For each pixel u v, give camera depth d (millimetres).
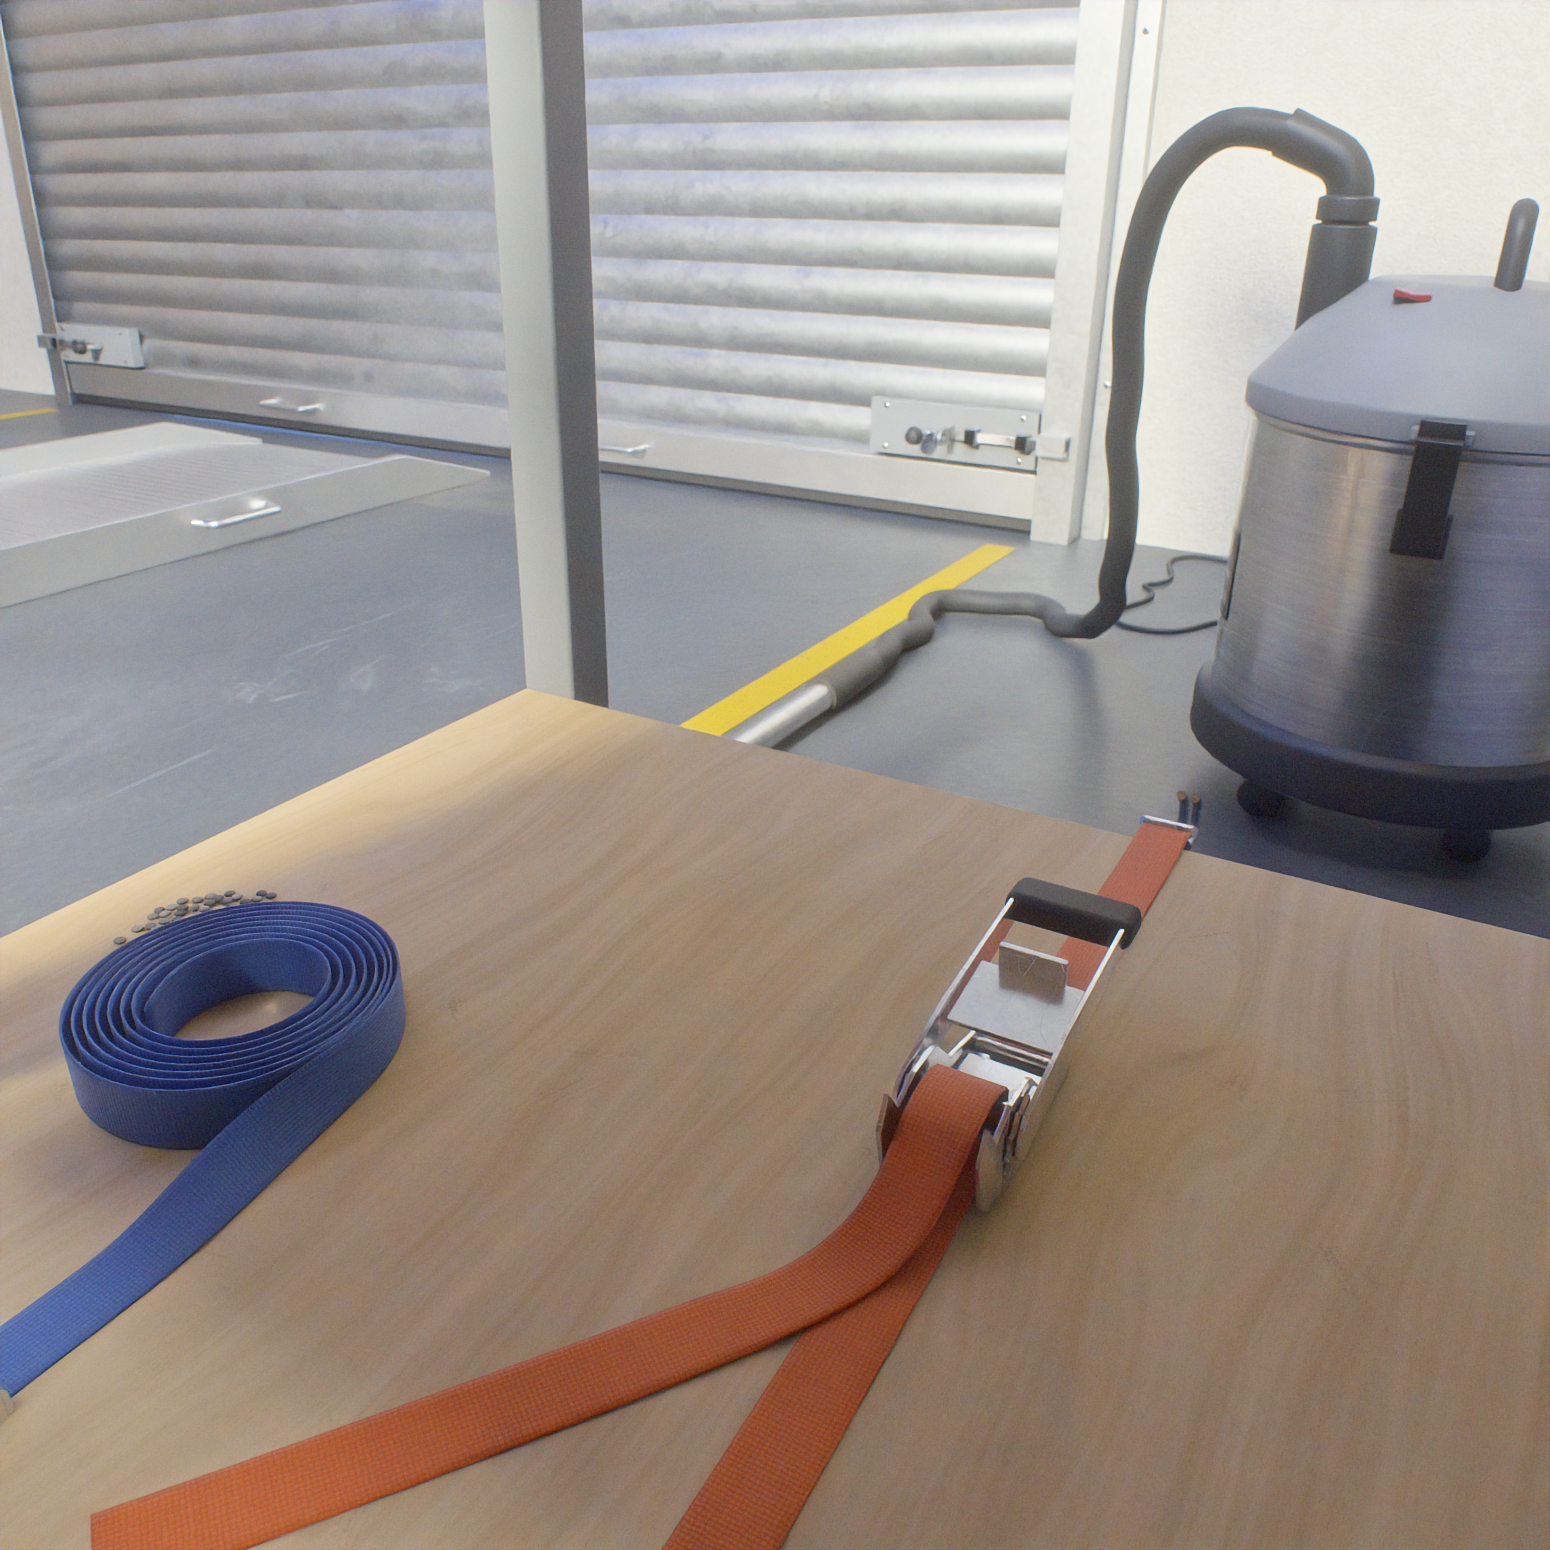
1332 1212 414
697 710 1389
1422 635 992
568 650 808
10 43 2936
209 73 2650
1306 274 1072
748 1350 359
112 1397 342
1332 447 993
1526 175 1646
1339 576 1015
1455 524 953
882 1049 491
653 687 1450
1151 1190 423
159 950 499
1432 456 921
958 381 2083
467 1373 353
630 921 574
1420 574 976
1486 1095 469
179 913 569
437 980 529
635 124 2215
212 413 3012
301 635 1599
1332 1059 488
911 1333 368
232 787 1195
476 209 2444
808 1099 463
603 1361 356
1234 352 1907
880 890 603
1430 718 1014
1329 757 1053
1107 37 1763
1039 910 499
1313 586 1035
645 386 2398
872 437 2161
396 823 657
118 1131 435
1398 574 984
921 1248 396
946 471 2131
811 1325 369
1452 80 1649
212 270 2855
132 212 2926
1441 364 936
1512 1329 370
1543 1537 310
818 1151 438
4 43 2901
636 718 792
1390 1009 519
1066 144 1867
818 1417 341
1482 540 951
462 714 1368
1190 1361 360
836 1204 415
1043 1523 314
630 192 2256
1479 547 954
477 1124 448
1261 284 1855
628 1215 409
